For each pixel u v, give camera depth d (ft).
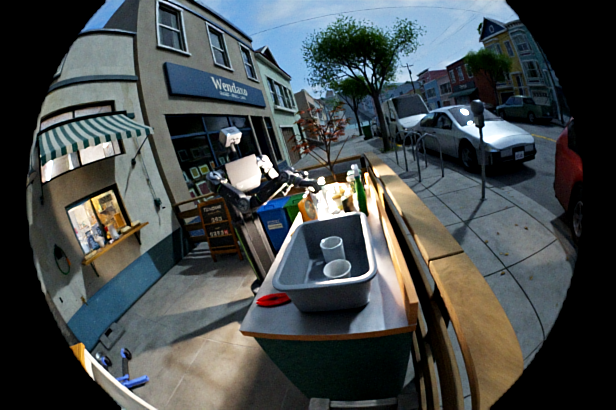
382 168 4.911
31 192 1.936
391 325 1.380
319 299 1.653
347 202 3.648
